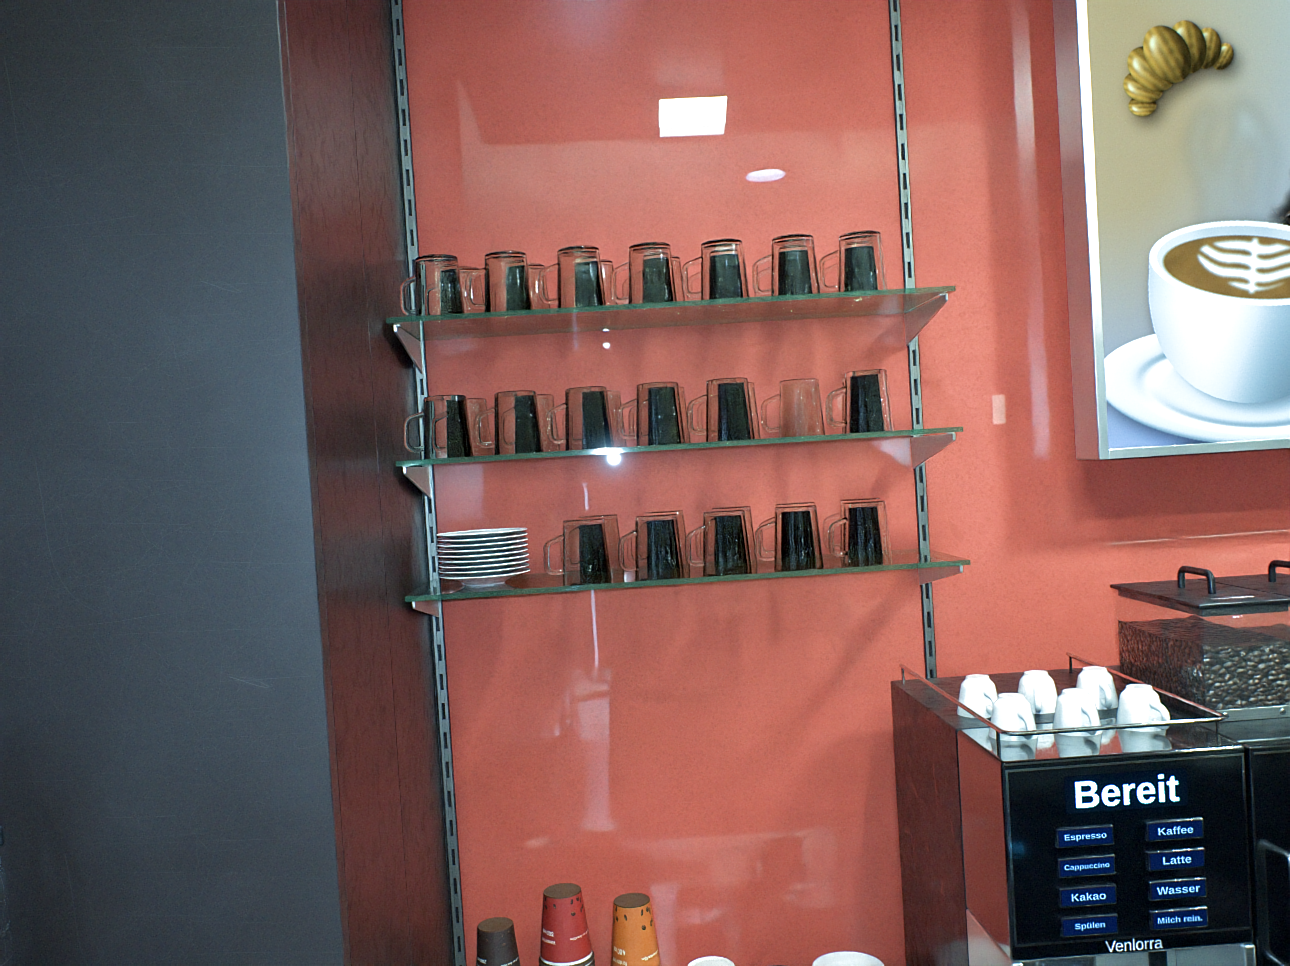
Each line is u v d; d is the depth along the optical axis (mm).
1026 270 1895
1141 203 1760
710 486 1884
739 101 1871
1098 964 1505
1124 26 1753
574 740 1886
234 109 1144
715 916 1902
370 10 1669
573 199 1865
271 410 1153
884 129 1881
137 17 1139
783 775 1901
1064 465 1906
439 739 1879
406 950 1498
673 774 1894
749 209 1876
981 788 1401
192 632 1156
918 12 1878
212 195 1146
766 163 1875
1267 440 1774
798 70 1873
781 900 1905
